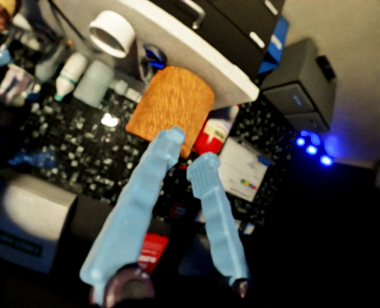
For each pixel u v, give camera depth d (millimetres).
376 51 548
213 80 345
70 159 654
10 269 574
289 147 1229
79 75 536
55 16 296
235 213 1096
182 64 336
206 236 1007
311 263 1597
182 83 347
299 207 2083
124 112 719
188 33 258
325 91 853
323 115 854
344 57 716
